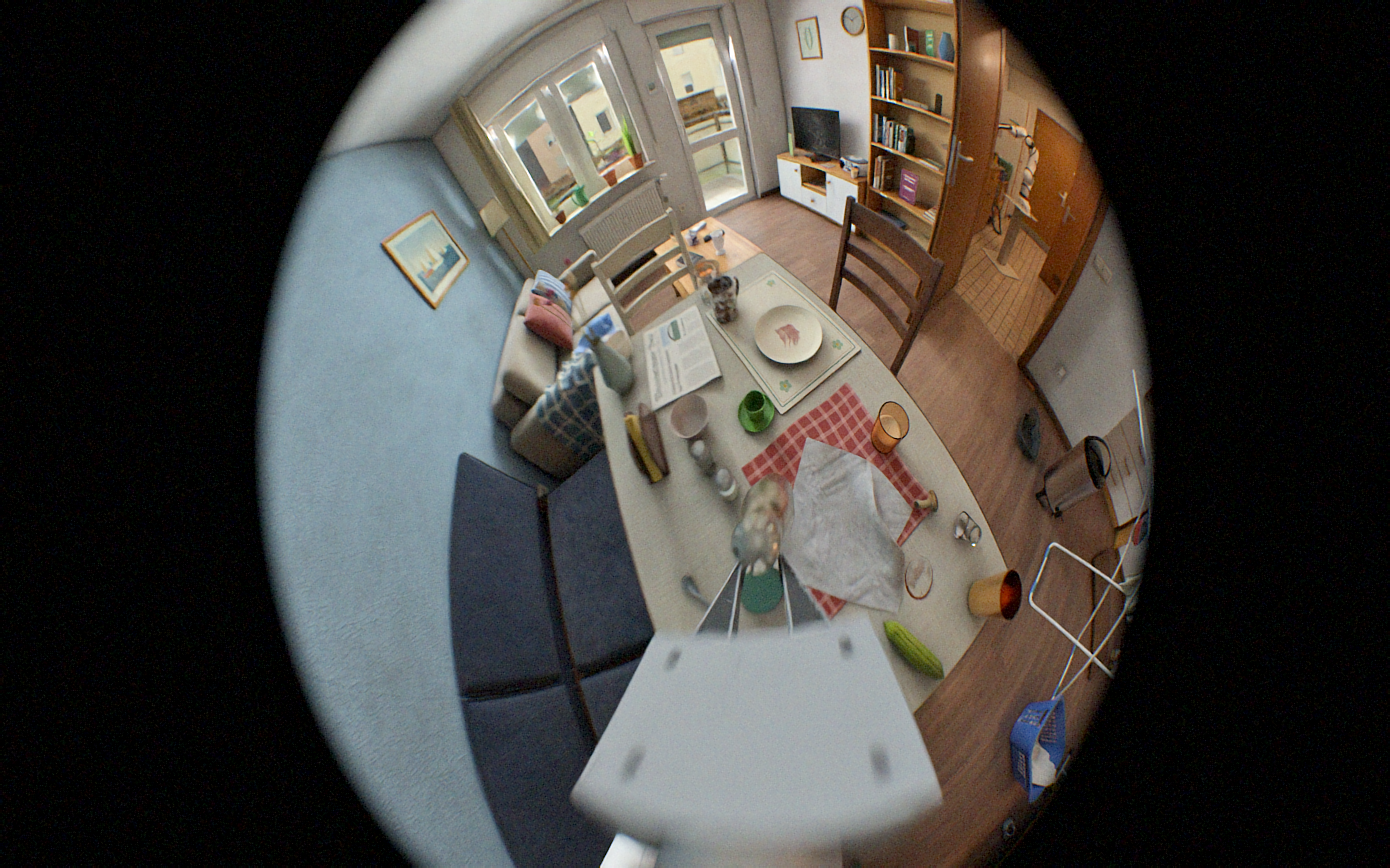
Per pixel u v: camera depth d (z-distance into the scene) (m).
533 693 0.540
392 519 0.355
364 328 0.288
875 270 0.656
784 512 0.242
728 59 1.256
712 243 1.536
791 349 0.602
